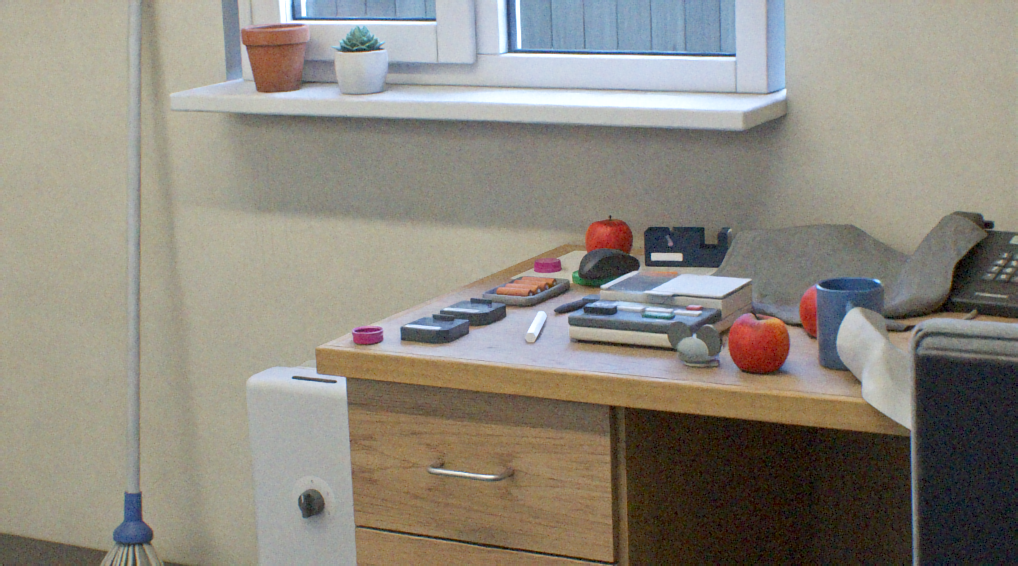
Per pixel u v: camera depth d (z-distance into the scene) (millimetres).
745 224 3064
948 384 1938
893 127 2923
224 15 3448
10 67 3693
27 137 3707
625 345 2565
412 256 3360
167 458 3704
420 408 2585
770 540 2932
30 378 3827
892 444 2981
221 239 3542
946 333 1956
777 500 2946
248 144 3472
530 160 3218
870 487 3011
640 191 3137
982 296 2648
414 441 2600
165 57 3519
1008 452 1929
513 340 2614
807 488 3053
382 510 2647
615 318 2554
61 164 3681
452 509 2594
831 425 2298
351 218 3403
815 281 2857
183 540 3727
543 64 3175
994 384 1915
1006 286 2659
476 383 2513
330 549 2958
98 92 3606
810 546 3078
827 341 2403
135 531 3546
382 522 2651
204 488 3677
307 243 3456
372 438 2631
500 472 2548
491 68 3221
